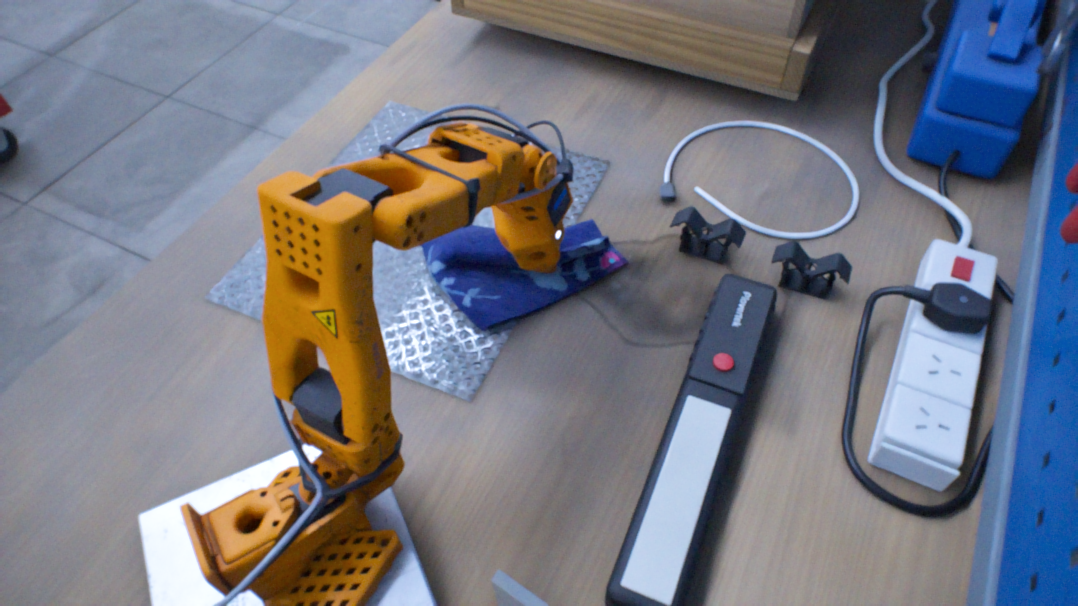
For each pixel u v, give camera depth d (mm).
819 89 792
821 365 573
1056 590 343
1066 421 403
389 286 632
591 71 821
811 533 490
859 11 886
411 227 340
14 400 568
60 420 556
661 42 742
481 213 685
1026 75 626
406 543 474
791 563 478
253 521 437
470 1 812
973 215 670
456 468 525
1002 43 634
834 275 602
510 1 788
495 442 537
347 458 411
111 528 503
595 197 695
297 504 421
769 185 700
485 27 881
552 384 567
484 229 643
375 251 658
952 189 692
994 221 665
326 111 786
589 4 747
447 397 562
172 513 490
